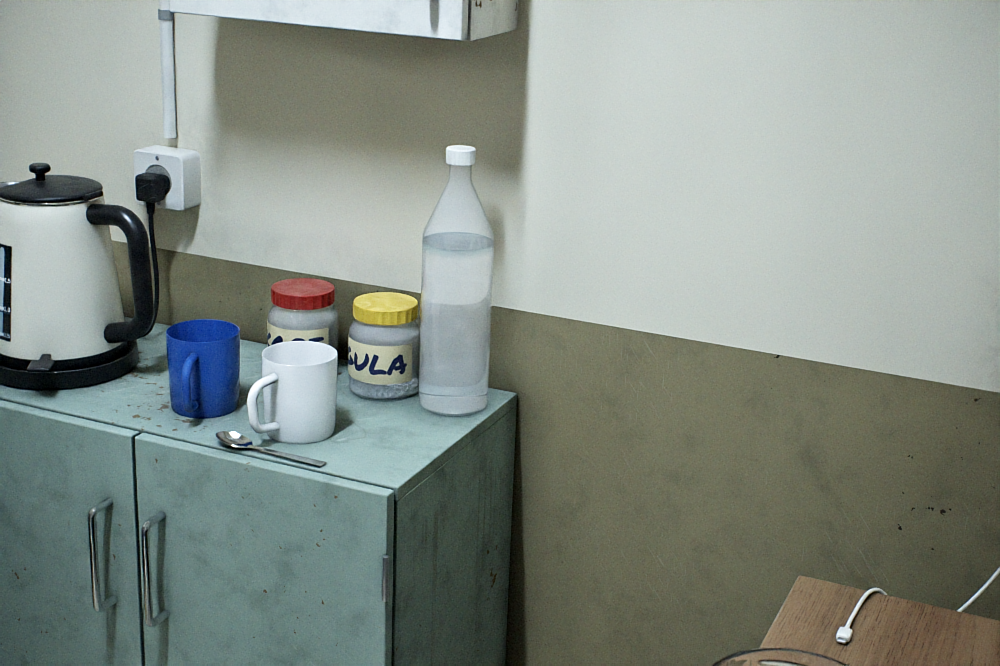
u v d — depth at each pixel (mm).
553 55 1598
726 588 1694
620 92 1578
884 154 1483
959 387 1518
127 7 1808
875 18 1449
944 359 1516
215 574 1574
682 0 1523
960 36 1421
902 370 1537
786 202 1538
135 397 1668
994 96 1424
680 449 1668
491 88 1639
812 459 1606
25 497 1658
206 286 1878
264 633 1569
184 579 1594
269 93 1759
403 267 1751
